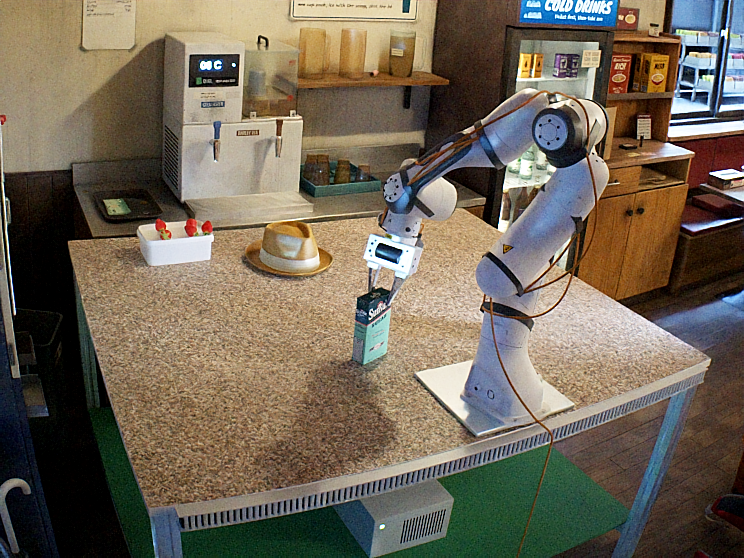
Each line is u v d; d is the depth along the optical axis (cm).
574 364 181.8
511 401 155.0
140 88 297.3
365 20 333.9
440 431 152.8
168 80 289.3
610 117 365.4
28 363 199.1
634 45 411.2
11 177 280.1
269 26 315.9
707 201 444.9
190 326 190.7
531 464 231.1
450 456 144.4
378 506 187.8
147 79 297.8
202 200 280.2
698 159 456.9
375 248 181.8
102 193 282.1
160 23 295.2
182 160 275.8
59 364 248.0
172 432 144.9
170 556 127.1
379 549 185.5
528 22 300.1
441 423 155.8
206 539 187.2
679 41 401.6
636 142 410.4
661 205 391.4
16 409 166.2
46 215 290.3
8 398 164.7
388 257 178.3
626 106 418.6
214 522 123.4
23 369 233.3
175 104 280.4
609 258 380.7
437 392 166.5
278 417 154.7
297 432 149.8
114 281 211.1
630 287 395.6
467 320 204.9
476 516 204.7
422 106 358.1
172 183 288.8
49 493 222.8
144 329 186.3
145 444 139.5
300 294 214.9
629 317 207.9
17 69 273.4
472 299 218.1
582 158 143.1
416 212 169.2
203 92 273.5
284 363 177.2
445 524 193.6
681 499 235.6
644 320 205.8
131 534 184.0
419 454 144.4
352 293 218.0
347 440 148.2
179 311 198.1
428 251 252.3
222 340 185.4
